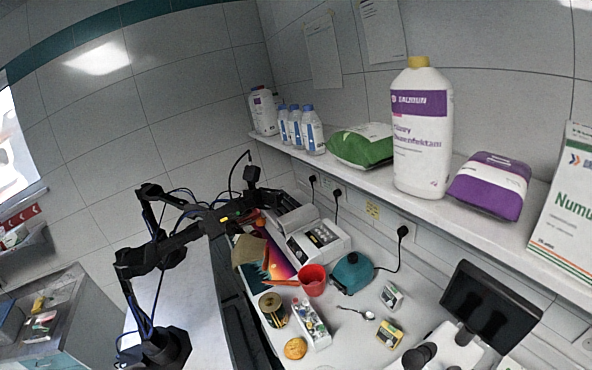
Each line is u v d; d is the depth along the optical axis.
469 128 0.411
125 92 0.942
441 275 0.611
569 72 0.155
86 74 0.797
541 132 0.249
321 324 0.538
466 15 0.295
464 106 0.403
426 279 0.676
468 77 0.363
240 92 1.243
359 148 0.454
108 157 0.997
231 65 1.165
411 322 0.552
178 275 0.930
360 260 0.731
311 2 0.705
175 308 0.749
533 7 0.162
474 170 0.263
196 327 0.661
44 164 0.794
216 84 1.165
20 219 0.749
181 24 0.954
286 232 1.043
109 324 1.032
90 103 0.860
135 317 0.468
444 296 0.268
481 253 0.426
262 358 1.136
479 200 0.244
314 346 0.530
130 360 0.477
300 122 0.689
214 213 0.556
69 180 0.903
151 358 0.484
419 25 0.409
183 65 1.044
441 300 0.274
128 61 0.894
